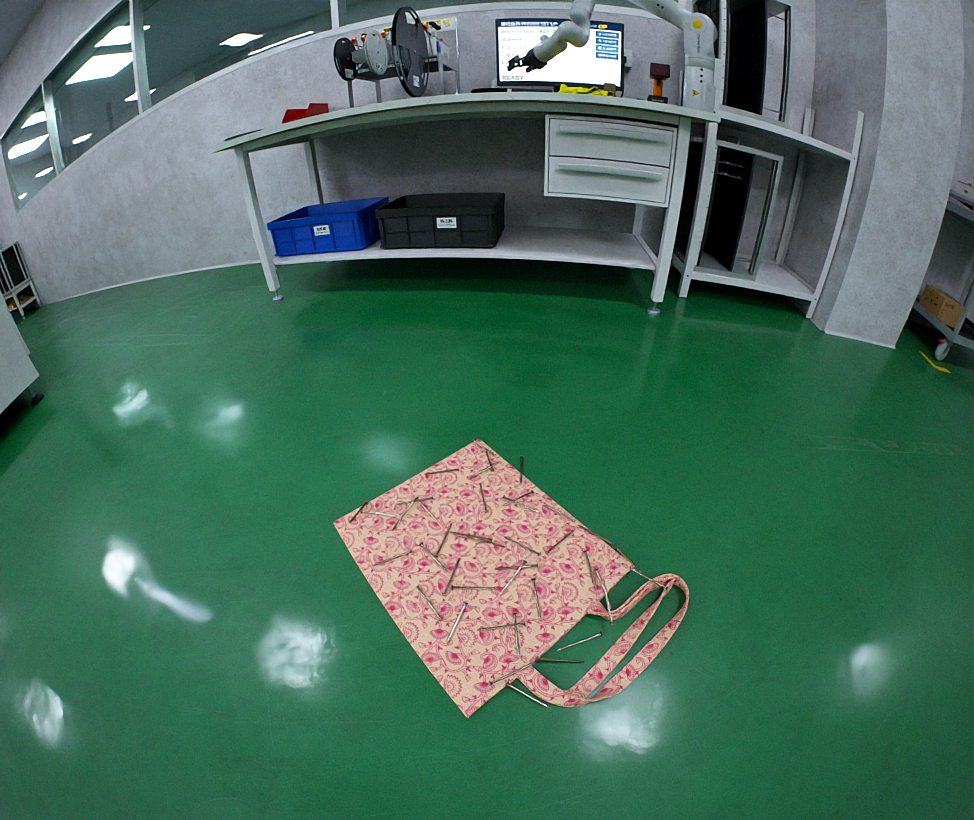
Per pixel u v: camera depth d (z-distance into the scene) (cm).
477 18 115.8
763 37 72.6
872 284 107.0
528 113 134.7
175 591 53.7
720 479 72.8
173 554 60.0
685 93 80.4
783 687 37.8
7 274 216.8
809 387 96.7
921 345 123.5
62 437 87.0
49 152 245.6
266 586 57.2
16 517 58.1
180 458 81.4
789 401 91.8
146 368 119.1
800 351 113.8
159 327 149.9
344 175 174.1
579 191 110.4
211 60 245.1
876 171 78.8
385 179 173.8
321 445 85.3
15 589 41.8
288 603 55.1
